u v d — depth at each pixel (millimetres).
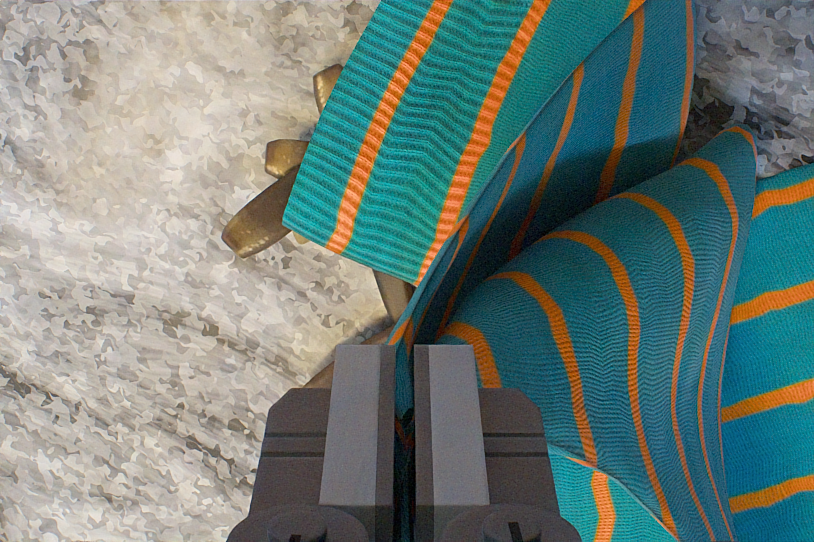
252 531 119
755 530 291
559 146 224
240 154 300
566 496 292
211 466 315
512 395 153
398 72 277
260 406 310
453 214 273
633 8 259
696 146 281
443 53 276
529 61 269
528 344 190
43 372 319
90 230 310
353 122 275
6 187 312
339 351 154
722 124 279
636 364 214
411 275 278
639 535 290
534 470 138
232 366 309
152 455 317
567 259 212
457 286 229
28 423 322
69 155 307
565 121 218
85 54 302
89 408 318
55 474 323
